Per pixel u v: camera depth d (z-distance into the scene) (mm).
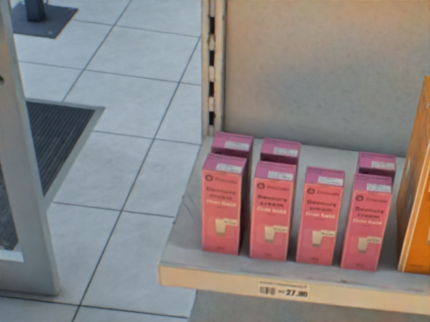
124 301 2002
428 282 860
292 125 1022
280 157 805
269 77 972
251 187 945
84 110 2667
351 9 909
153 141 2596
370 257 843
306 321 1116
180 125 2700
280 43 939
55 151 2454
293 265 846
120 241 2180
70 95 2736
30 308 1926
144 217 2280
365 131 1029
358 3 903
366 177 797
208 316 1092
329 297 844
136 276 2082
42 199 1771
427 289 851
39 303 1945
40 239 1822
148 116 2712
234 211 798
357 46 942
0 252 1887
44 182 2324
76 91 2763
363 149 1049
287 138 1036
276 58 953
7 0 1439
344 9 909
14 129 1603
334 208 796
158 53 3085
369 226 811
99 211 2267
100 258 2112
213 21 933
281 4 904
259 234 819
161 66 3006
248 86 981
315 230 817
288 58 953
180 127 2690
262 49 944
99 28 3173
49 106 2654
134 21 3274
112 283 2045
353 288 835
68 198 2289
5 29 1448
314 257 845
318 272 843
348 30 927
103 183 2374
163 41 3173
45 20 3137
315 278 835
